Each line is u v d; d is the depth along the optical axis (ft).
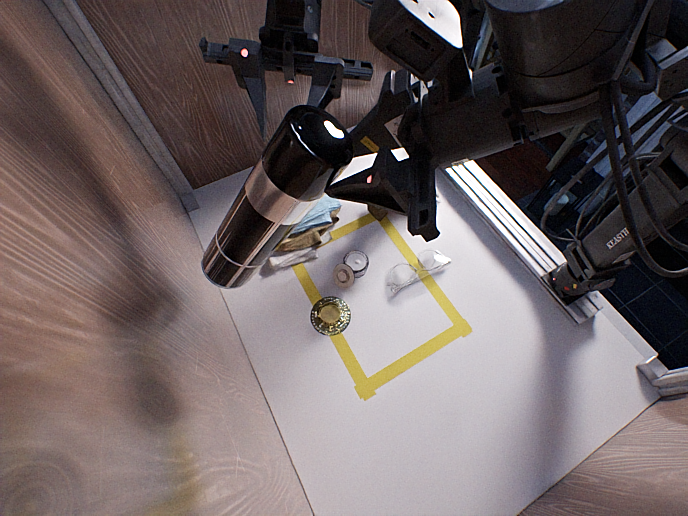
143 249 1.143
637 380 2.096
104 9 1.634
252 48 1.086
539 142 6.805
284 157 0.885
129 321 0.790
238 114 2.421
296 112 0.883
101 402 0.555
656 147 4.642
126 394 0.635
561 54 0.551
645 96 4.457
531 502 1.803
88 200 0.895
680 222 5.329
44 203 0.678
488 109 0.724
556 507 1.622
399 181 0.796
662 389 2.035
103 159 1.192
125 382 0.651
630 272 5.490
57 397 0.470
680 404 1.825
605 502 1.430
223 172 2.753
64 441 0.445
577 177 0.983
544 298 2.338
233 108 2.366
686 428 1.578
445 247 2.515
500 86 0.737
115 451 0.531
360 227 2.585
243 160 2.761
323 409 1.999
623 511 1.311
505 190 6.233
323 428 1.953
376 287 2.361
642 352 2.185
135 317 0.831
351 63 1.222
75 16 1.527
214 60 1.168
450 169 2.734
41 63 1.050
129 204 1.236
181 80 2.055
